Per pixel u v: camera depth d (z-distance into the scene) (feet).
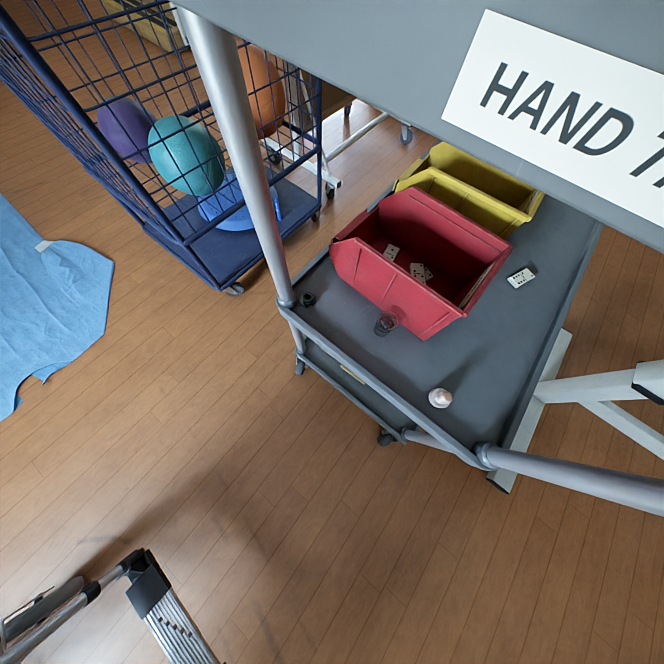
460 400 1.231
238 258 2.937
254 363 2.856
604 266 3.783
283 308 1.327
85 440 2.448
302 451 2.531
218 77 0.431
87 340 2.831
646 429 2.166
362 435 2.626
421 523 2.354
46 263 3.175
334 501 2.380
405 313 1.260
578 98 0.167
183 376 2.749
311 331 1.285
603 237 4.029
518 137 0.201
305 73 2.926
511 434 1.146
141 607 1.750
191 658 1.679
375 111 5.048
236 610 2.040
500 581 2.221
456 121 0.219
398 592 2.148
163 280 3.207
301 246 3.567
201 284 3.219
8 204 3.516
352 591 2.132
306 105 3.196
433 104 0.222
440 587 2.179
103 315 2.955
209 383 2.737
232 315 3.075
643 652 2.096
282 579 2.134
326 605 2.087
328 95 3.420
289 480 2.424
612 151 0.174
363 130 4.088
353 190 4.093
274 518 2.298
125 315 2.986
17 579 2.031
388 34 0.206
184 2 0.309
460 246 1.288
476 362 1.316
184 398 2.659
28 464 2.342
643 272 3.785
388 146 4.618
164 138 1.479
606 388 2.016
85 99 4.599
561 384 2.440
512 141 0.205
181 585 2.079
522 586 2.217
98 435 2.472
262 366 2.848
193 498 2.319
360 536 2.286
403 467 2.532
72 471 2.342
